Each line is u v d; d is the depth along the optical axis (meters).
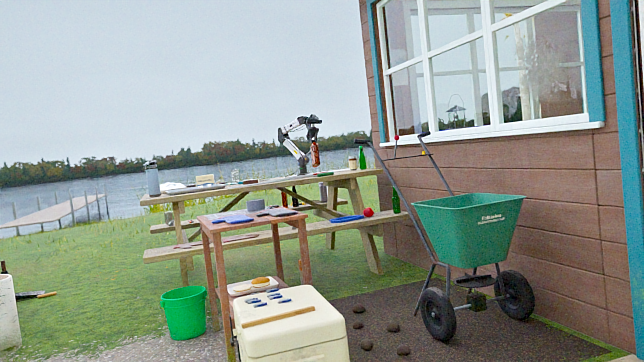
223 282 2.175
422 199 3.411
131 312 3.267
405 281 3.265
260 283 2.625
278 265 2.843
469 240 2.156
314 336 1.667
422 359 2.104
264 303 1.938
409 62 3.416
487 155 2.665
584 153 2.055
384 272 3.543
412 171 3.499
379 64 3.822
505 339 2.215
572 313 2.232
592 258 2.086
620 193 1.919
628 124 1.833
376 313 2.721
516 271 2.410
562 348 2.072
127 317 3.167
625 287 1.953
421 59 3.260
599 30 1.914
